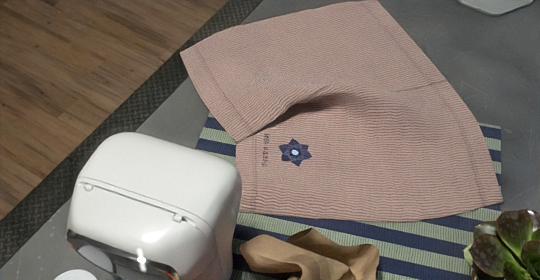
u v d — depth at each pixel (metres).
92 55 1.944
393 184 0.605
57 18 2.056
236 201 0.460
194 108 0.674
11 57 1.935
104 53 1.951
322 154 0.627
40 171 1.657
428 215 0.582
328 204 0.586
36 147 1.709
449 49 0.737
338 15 0.767
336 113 0.658
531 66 0.720
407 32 0.756
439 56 0.730
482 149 0.633
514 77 0.709
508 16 0.777
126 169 0.431
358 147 0.634
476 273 0.459
